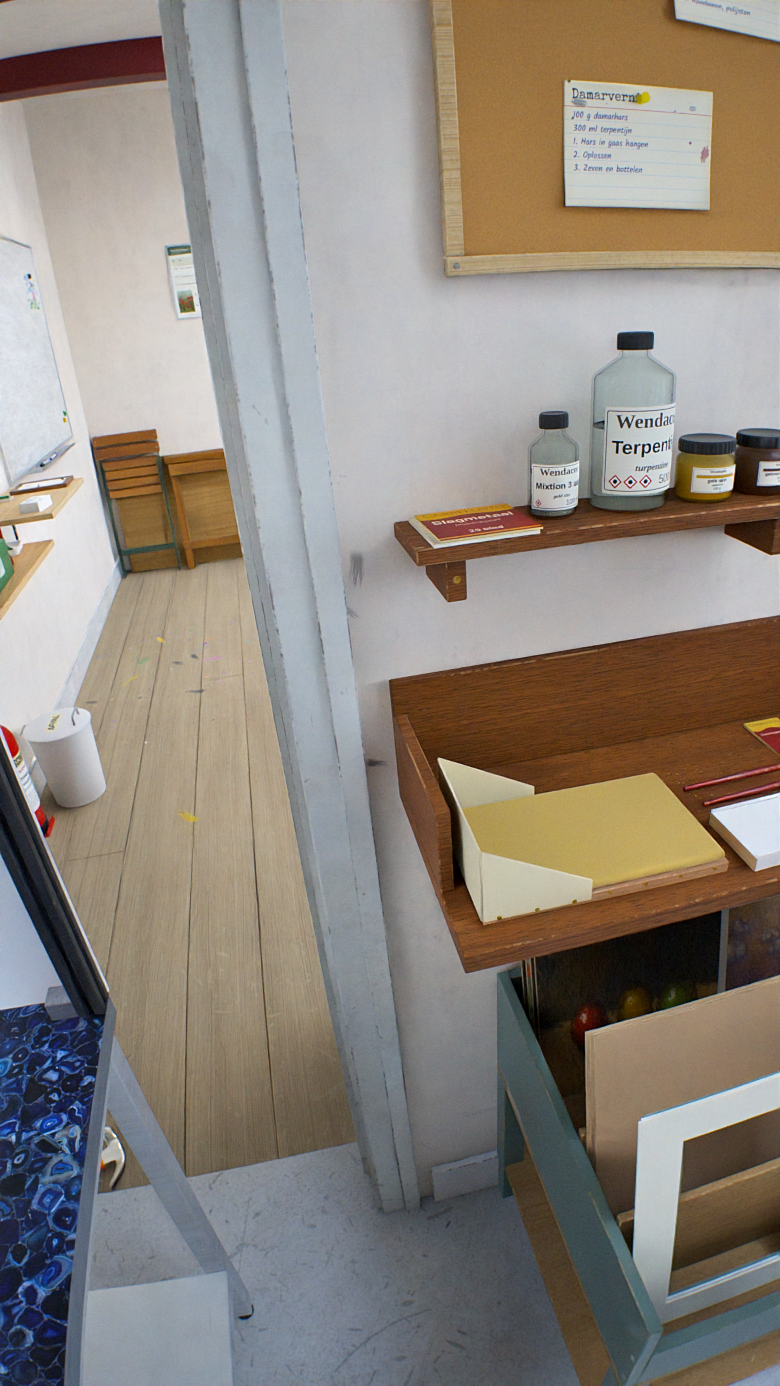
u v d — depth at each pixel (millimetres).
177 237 4192
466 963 640
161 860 2319
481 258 617
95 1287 1225
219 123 527
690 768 855
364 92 548
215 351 686
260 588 727
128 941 2019
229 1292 1055
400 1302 1196
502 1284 1212
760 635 879
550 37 546
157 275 4266
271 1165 1440
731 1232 849
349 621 766
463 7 523
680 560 822
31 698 2801
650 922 671
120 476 4695
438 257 623
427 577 763
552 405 707
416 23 530
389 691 817
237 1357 1121
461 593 686
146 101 3803
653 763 869
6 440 2901
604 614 833
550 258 629
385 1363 1107
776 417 764
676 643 856
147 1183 1411
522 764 887
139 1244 1300
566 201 609
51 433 3635
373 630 777
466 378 678
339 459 687
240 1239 1308
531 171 596
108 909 2136
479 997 1103
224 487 4911
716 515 690
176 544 4912
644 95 573
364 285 621
